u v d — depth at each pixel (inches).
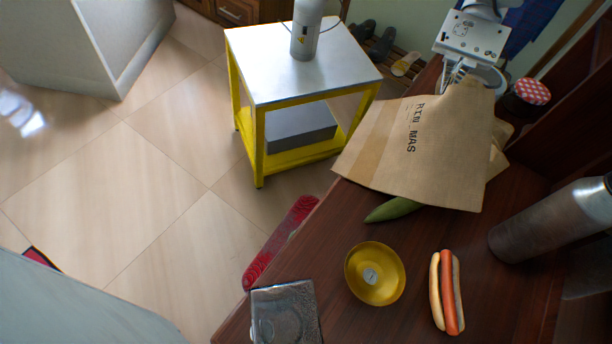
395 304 19.18
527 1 45.22
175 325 41.69
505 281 20.84
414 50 70.57
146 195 51.49
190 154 56.81
